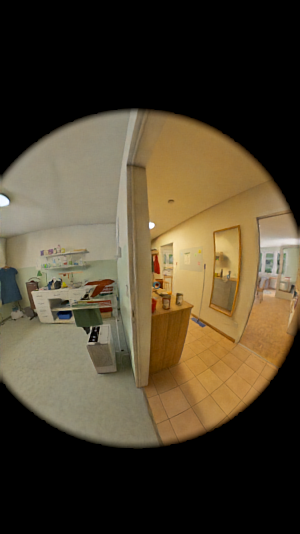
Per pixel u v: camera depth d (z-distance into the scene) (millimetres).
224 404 355
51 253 1872
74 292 1756
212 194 974
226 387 496
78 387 641
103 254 2336
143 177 434
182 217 1911
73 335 1502
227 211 1033
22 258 1745
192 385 646
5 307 1454
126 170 403
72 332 1582
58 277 2121
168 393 618
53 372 728
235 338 1020
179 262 2514
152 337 773
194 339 1342
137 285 528
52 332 1471
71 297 1754
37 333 1334
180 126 256
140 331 581
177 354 920
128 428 330
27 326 1448
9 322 1373
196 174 706
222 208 1097
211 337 1290
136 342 589
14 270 1599
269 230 1377
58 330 1568
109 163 627
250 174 425
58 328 1630
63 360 943
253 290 835
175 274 2760
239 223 909
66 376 732
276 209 409
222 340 1153
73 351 1140
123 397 605
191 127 243
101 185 939
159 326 770
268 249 2864
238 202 822
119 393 644
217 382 586
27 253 1775
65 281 2185
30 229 1563
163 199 1309
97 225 2179
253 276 833
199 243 1765
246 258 912
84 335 1545
